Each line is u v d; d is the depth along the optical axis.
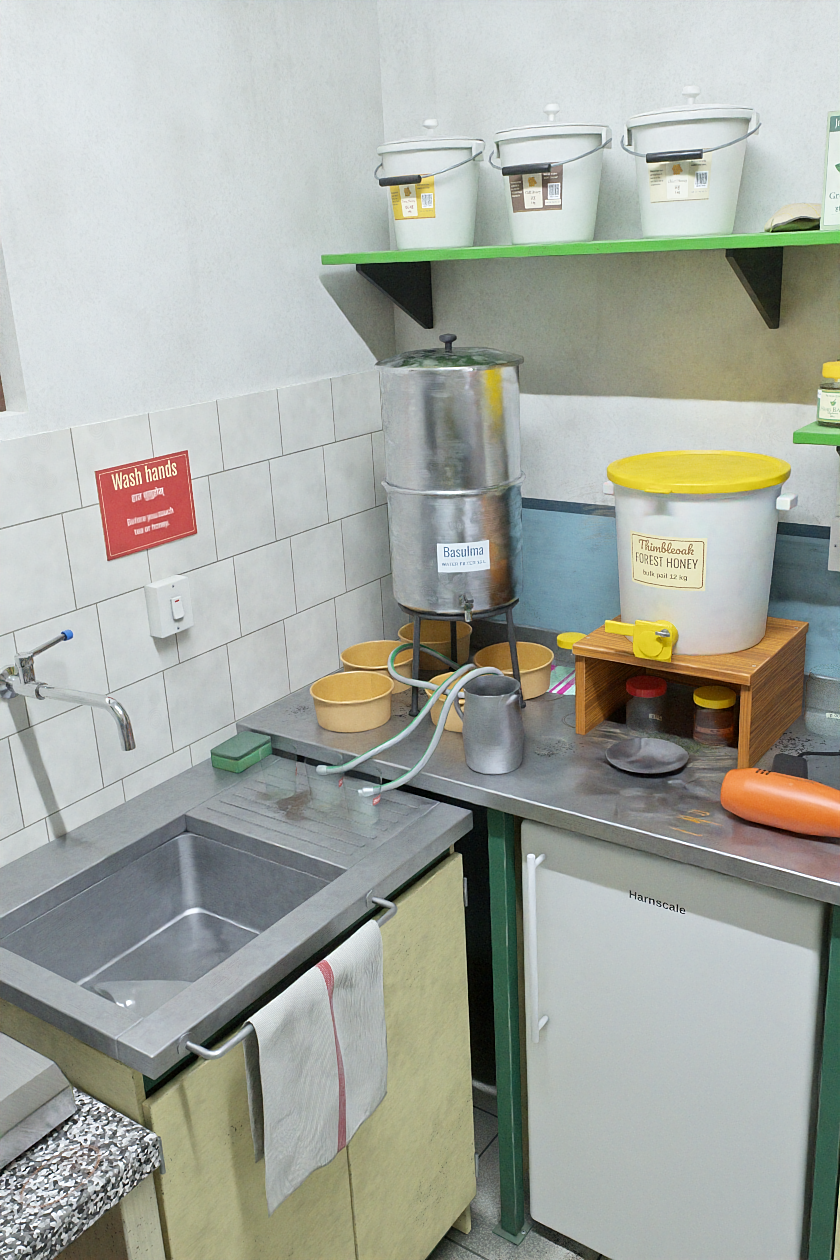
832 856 1.519
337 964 1.436
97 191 1.657
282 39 1.913
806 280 1.800
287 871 1.703
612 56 1.875
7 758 1.662
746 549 1.732
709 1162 1.759
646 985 1.730
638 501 1.749
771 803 1.563
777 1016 1.611
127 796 1.864
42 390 1.629
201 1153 1.389
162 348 1.797
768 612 1.995
